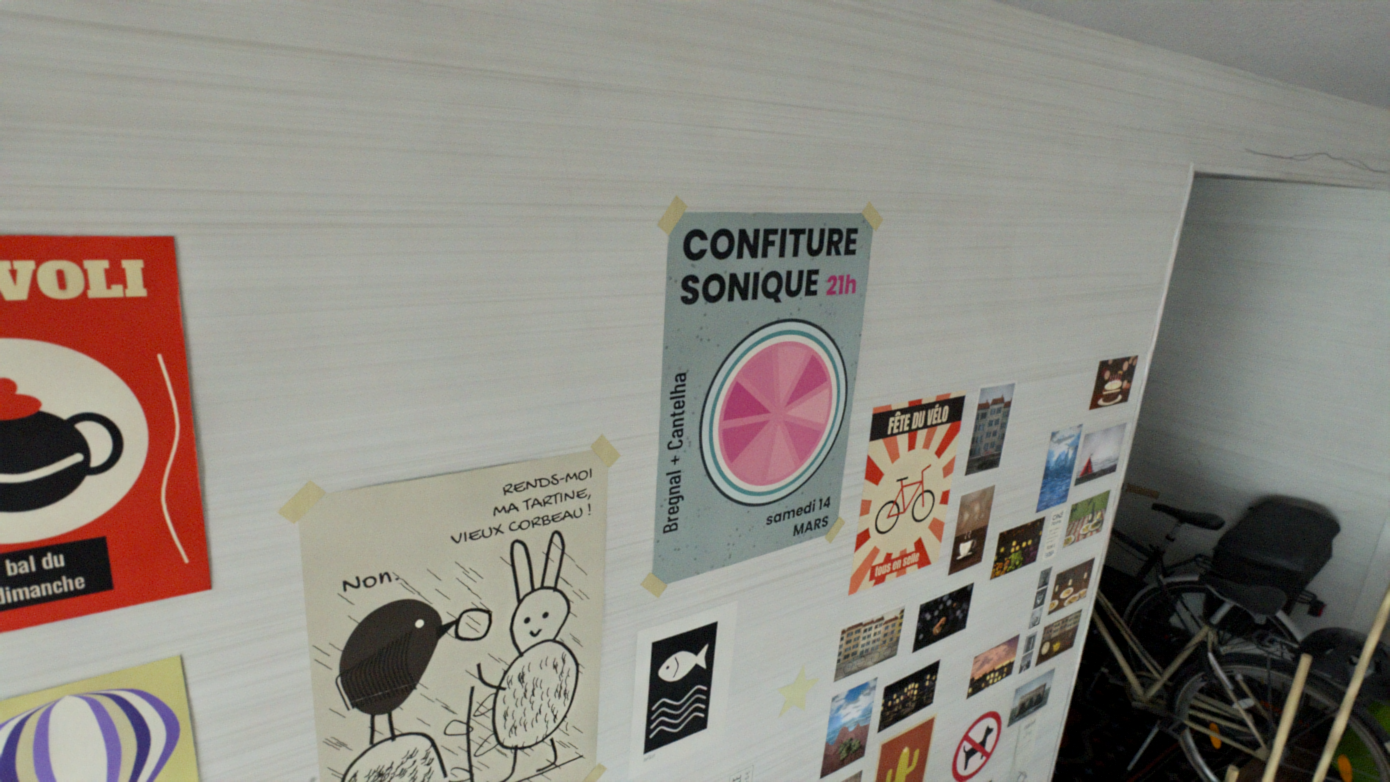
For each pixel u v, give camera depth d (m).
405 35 0.604
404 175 0.631
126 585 0.592
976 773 1.506
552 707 0.861
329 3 0.570
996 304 1.137
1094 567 1.565
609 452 0.815
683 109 0.760
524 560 0.789
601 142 0.720
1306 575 3.048
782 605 1.040
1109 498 1.518
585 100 0.701
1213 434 3.759
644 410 0.828
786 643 1.066
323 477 0.656
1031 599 1.445
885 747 1.285
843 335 0.967
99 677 0.598
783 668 1.077
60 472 0.550
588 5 0.680
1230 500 3.728
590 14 0.683
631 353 0.800
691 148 0.777
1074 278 1.239
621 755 0.943
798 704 1.117
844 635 1.136
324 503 0.662
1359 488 3.320
